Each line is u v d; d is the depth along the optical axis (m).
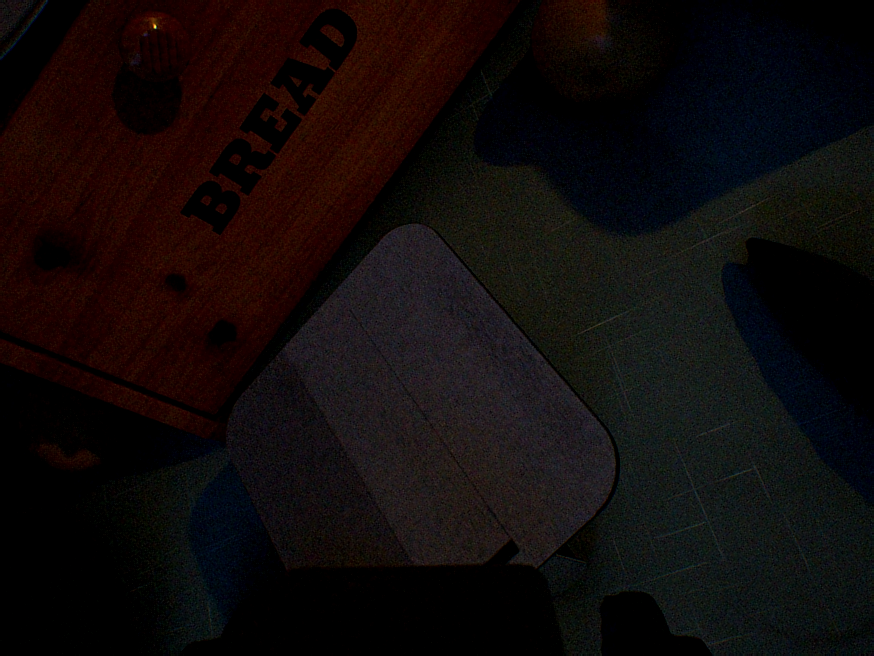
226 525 0.482
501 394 0.310
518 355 0.310
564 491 0.286
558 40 0.368
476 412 0.314
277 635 0.079
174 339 0.445
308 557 0.339
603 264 0.394
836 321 0.303
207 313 0.445
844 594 0.304
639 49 0.359
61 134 0.373
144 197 0.402
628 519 0.355
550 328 0.400
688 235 0.374
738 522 0.331
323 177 0.436
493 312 0.321
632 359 0.373
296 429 0.361
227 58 0.387
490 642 0.075
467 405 0.317
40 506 0.584
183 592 0.487
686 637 0.156
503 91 0.455
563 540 0.282
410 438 0.327
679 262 0.373
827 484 0.317
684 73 0.397
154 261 0.419
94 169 0.386
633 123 0.405
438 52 0.430
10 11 0.383
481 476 0.305
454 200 0.454
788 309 0.325
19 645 0.423
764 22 0.382
